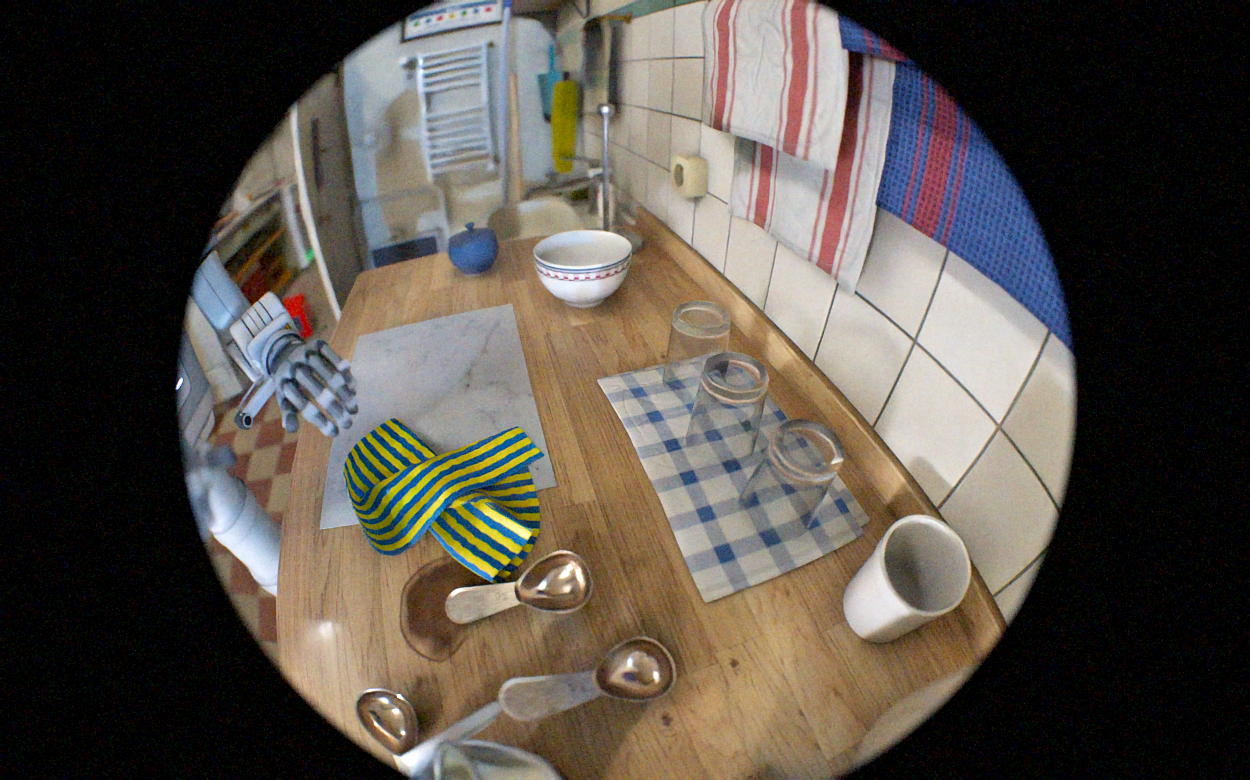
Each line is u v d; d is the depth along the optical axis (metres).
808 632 0.295
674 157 0.610
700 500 0.391
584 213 1.095
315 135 0.993
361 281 0.750
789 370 0.512
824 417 0.462
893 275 0.329
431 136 1.397
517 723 0.241
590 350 0.567
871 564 0.275
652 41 0.603
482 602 0.307
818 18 0.186
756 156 0.417
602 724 0.245
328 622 0.279
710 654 0.288
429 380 0.519
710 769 0.213
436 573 0.332
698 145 0.591
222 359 1.617
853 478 0.412
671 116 0.644
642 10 0.587
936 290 0.288
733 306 0.610
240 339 0.265
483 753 0.136
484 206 1.764
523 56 1.338
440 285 0.714
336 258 1.335
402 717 0.226
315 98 0.918
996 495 0.250
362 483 0.386
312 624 0.273
